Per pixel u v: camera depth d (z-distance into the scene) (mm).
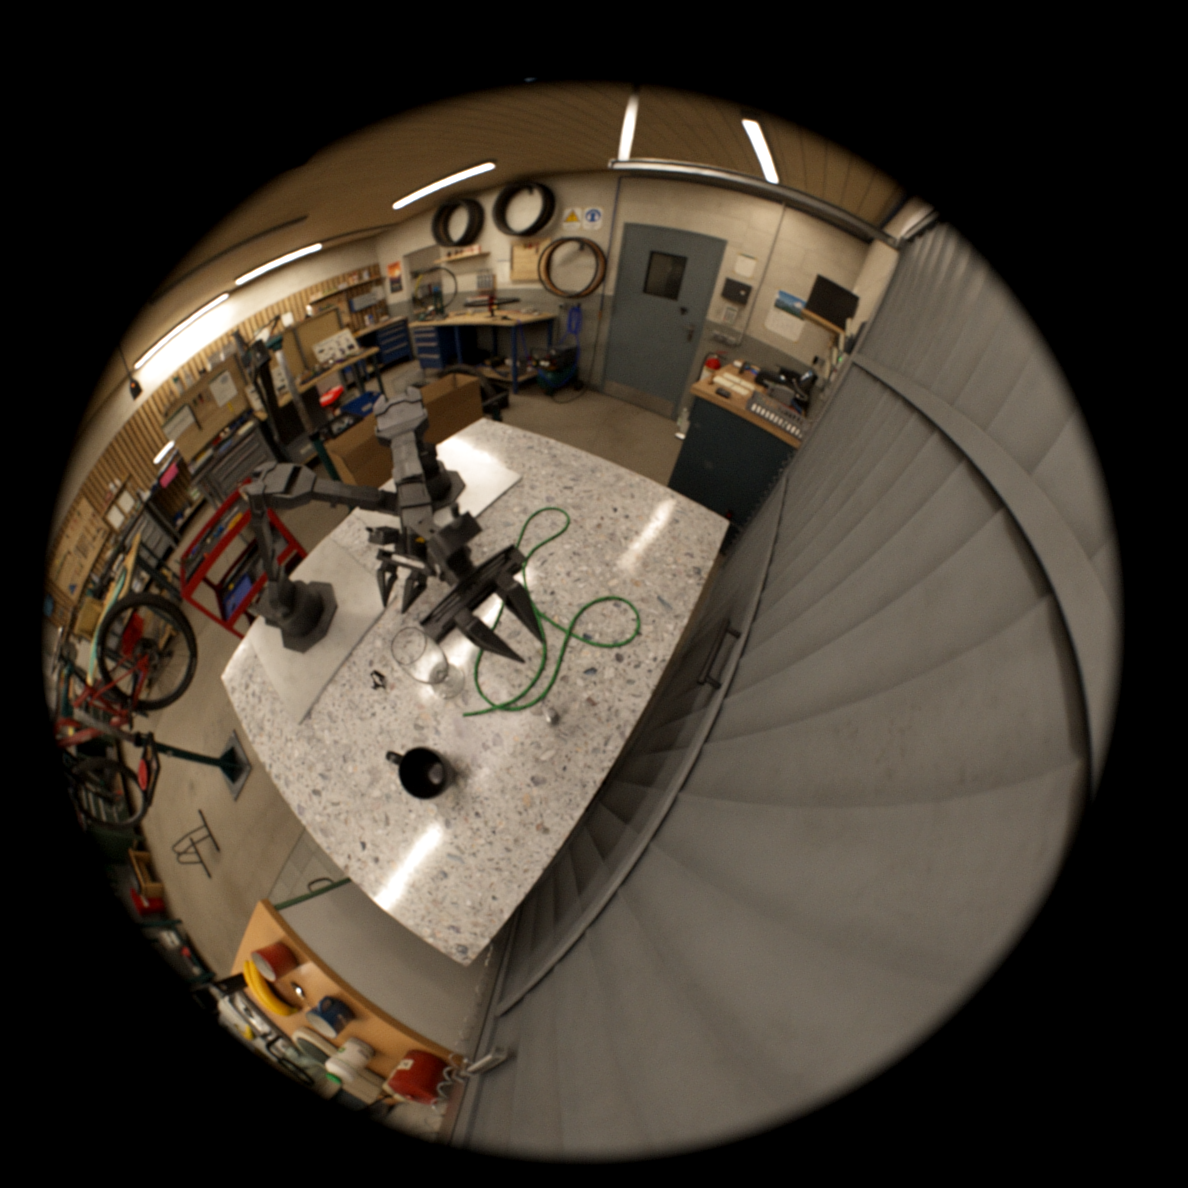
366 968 279
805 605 498
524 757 544
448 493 805
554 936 476
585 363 2665
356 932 377
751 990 99
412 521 334
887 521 301
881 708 202
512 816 491
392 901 367
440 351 2604
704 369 2021
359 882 369
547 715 522
